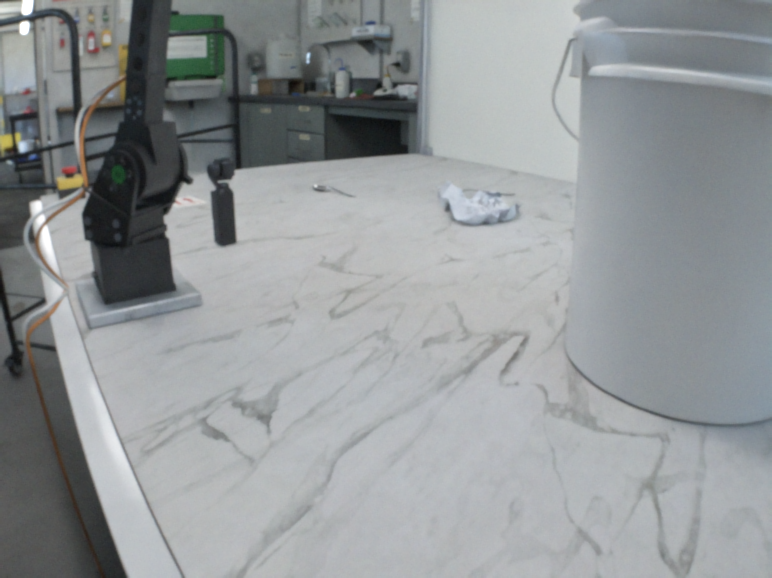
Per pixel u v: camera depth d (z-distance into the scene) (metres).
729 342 0.393
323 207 1.170
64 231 0.993
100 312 0.595
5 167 7.612
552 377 0.511
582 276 0.498
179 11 3.634
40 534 1.148
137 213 0.615
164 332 0.589
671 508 0.335
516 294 0.712
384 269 0.797
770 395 0.407
